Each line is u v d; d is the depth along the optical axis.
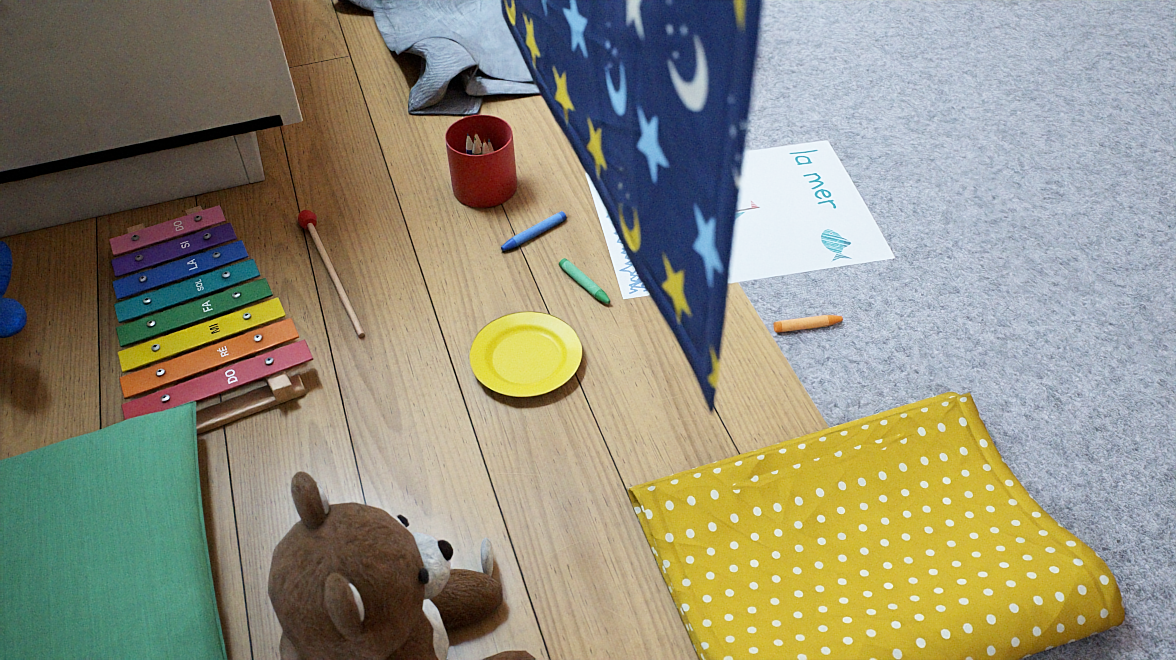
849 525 0.848
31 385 0.981
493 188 1.126
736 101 0.302
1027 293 1.039
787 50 1.348
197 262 1.048
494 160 1.099
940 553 0.823
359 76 1.326
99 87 1.030
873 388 0.959
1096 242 1.088
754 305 1.035
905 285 1.050
